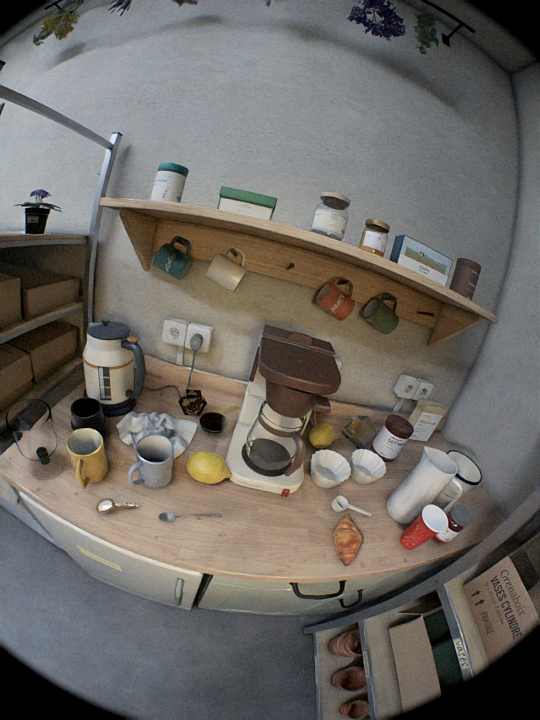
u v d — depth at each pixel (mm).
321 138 567
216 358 830
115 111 519
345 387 852
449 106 441
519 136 393
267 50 434
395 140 542
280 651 454
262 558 330
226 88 506
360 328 774
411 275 479
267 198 491
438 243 654
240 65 466
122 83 469
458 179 558
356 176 605
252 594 435
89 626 342
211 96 519
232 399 814
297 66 461
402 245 543
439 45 293
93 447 416
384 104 492
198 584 355
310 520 430
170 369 815
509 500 407
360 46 389
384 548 361
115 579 467
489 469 558
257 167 613
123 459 457
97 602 470
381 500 500
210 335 761
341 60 433
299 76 479
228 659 395
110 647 292
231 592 413
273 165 609
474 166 523
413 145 539
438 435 846
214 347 817
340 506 473
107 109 511
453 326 641
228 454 533
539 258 467
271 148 589
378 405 878
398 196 614
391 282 698
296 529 404
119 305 776
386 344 789
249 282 738
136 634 403
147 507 371
